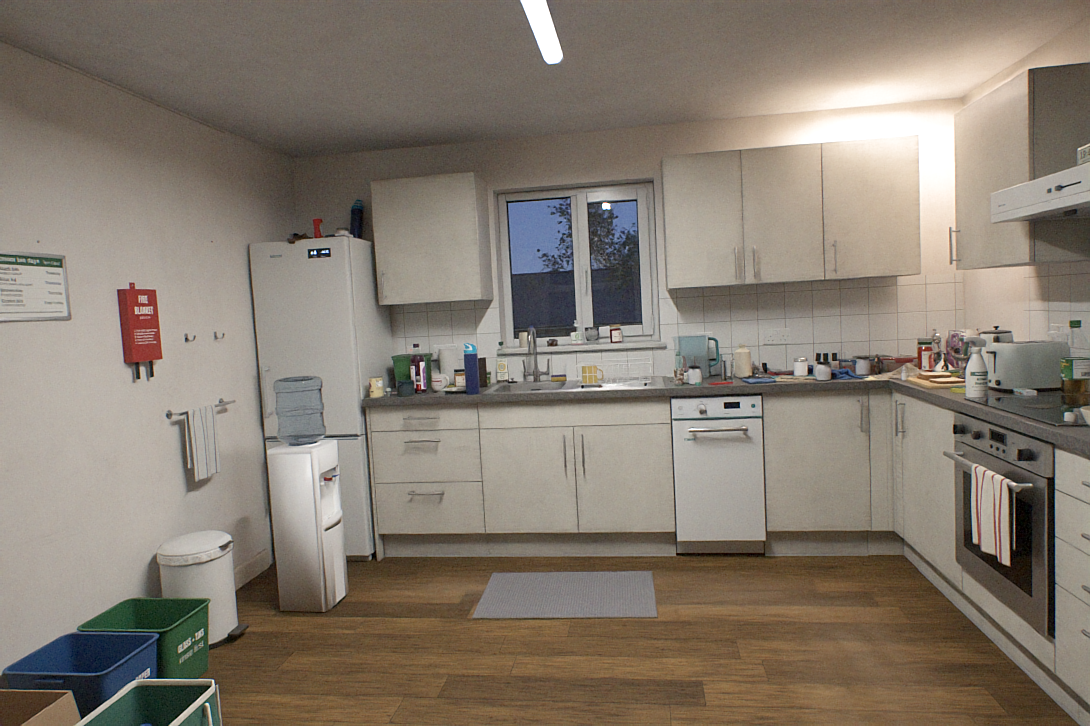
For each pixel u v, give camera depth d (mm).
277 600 3283
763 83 3251
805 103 3628
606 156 3956
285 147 3952
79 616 2516
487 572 3492
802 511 3405
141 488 2851
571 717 2216
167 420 3023
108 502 2674
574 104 3422
